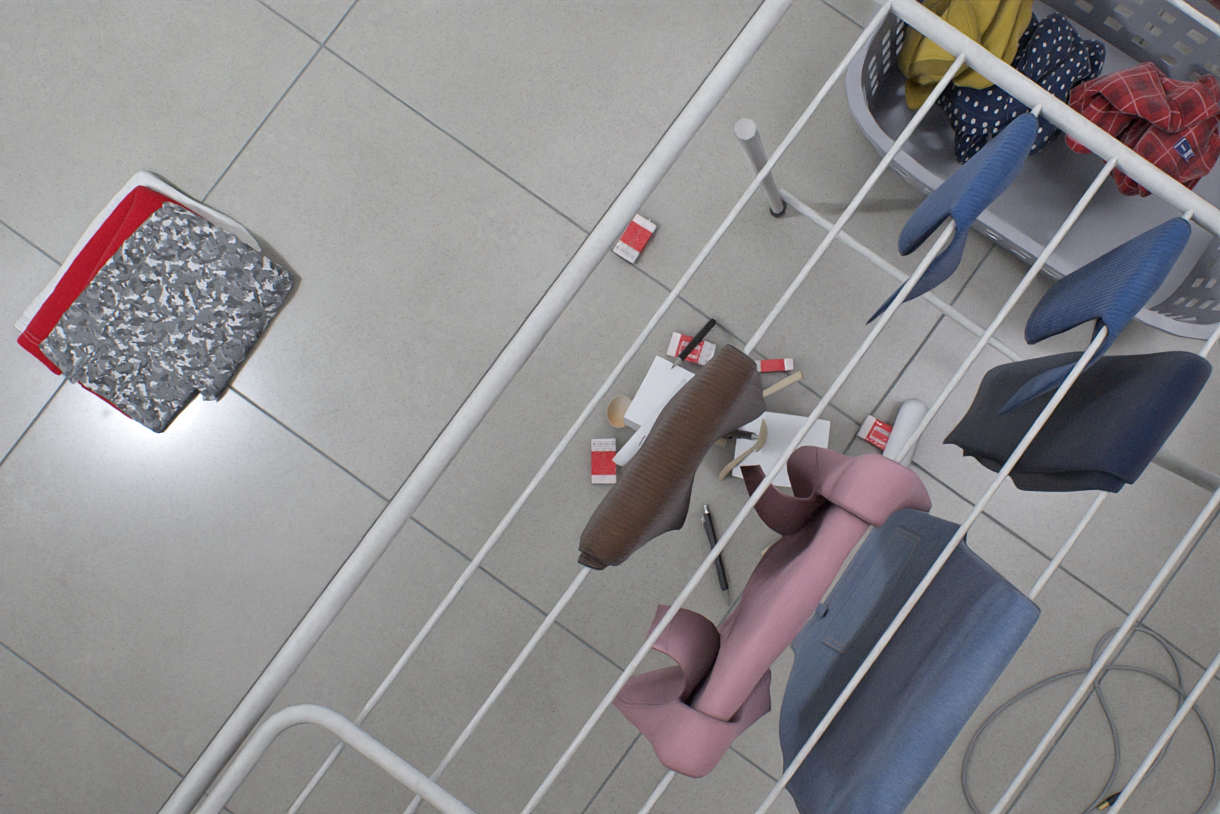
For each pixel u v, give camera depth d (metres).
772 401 1.743
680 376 1.653
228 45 1.773
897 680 0.929
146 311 1.711
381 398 1.741
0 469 1.734
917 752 0.816
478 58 1.773
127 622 1.721
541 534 1.730
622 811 1.706
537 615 1.723
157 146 1.764
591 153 1.765
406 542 1.729
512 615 1.723
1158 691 1.718
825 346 1.748
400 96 1.769
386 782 1.708
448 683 1.716
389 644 1.720
